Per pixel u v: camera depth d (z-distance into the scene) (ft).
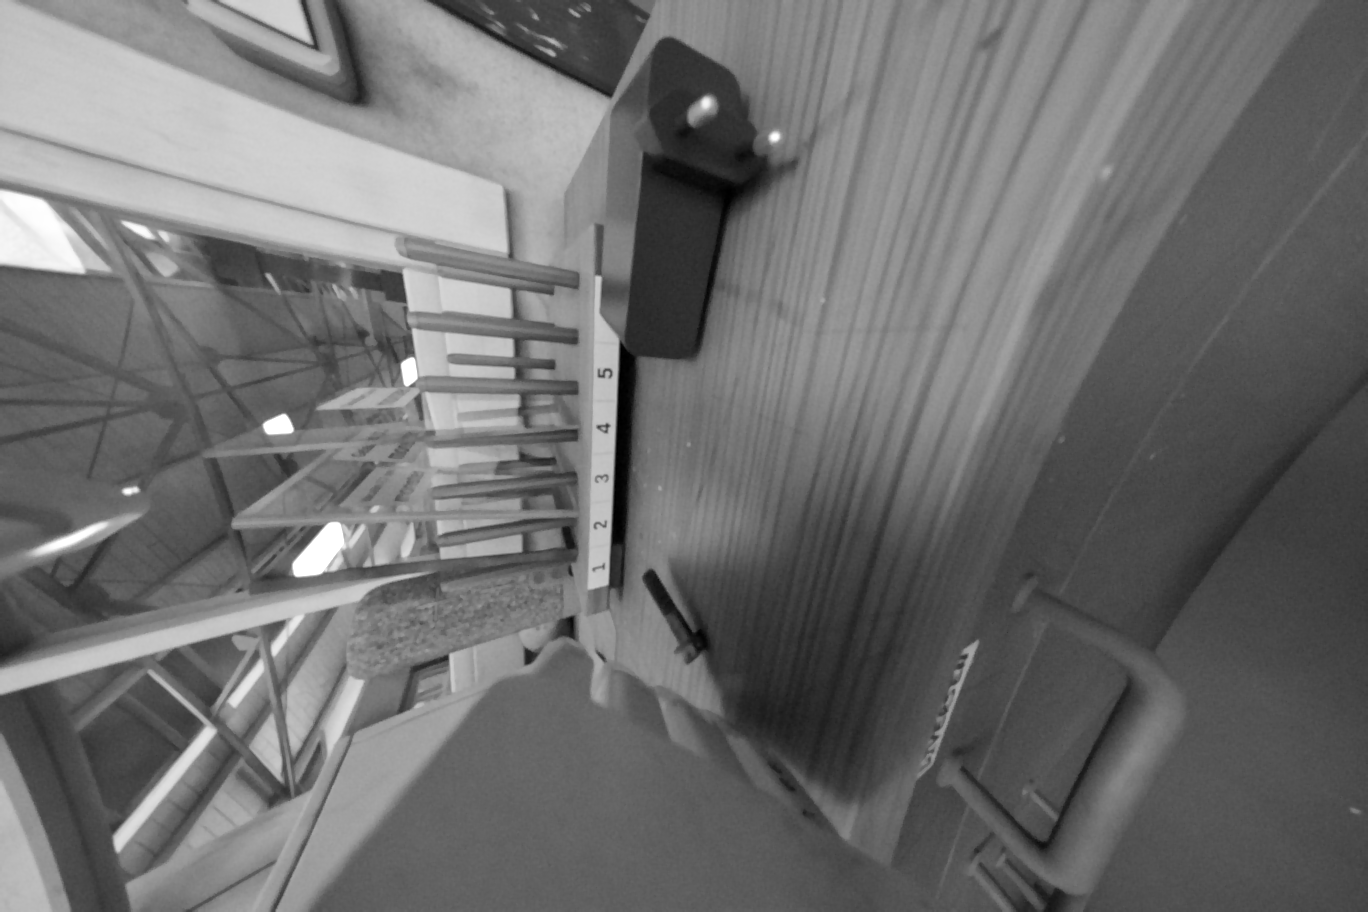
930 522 0.220
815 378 0.295
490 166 1.263
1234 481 1.125
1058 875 0.509
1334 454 1.699
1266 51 0.187
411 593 0.963
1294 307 0.646
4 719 1.354
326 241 1.129
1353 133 0.440
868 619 0.262
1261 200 0.407
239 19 0.915
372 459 0.793
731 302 0.398
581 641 1.439
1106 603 0.887
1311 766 1.824
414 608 0.942
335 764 1.129
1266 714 1.874
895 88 0.232
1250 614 1.862
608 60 1.296
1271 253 0.498
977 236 0.195
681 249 0.388
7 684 1.305
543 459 1.154
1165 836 2.159
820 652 0.305
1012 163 0.183
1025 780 1.122
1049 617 0.483
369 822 1.023
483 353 1.372
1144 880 2.249
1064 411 0.240
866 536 0.259
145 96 0.946
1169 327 0.433
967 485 0.209
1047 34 0.176
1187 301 0.427
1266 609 1.833
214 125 0.985
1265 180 0.391
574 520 0.842
